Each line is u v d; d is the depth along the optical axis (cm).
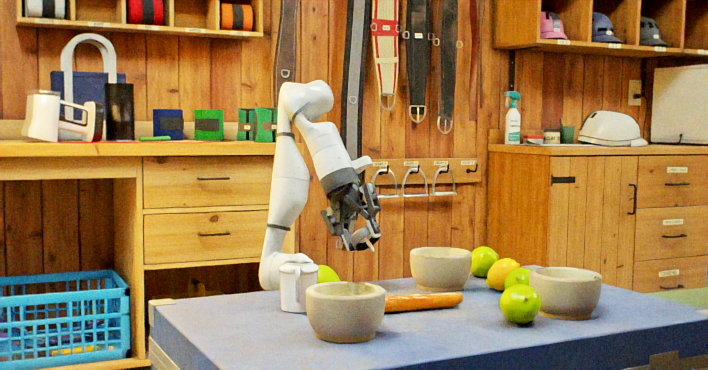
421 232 364.1
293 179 187.6
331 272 146.5
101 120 254.5
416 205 361.5
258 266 308.6
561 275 145.0
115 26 282.1
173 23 291.2
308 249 339.8
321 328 120.2
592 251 349.7
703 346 139.3
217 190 267.0
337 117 340.0
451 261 154.9
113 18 294.9
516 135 368.4
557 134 377.8
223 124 303.3
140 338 260.4
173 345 130.9
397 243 359.0
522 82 381.6
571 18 363.5
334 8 334.7
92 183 298.0
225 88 317.1
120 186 284.5
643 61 413.1
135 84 301.6
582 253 347.2
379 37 338.1
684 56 401.4
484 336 125.0
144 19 288.4
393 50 342.2
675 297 201.1
